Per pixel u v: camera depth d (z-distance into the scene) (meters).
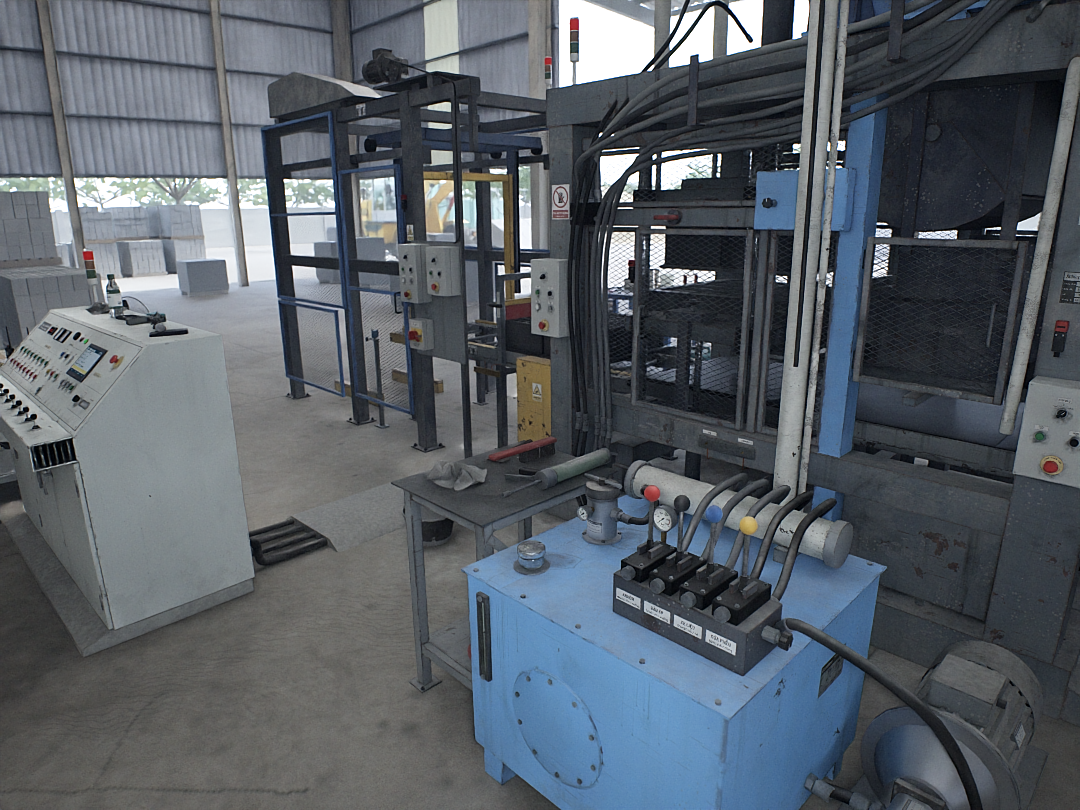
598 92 3.127
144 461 2.706
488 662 1.914
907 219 2.644
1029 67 1.975
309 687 2.503
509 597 1.785
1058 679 2.231
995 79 2.107
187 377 2.771
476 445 5.129
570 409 3.663
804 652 1.589
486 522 2.006
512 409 6.055
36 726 2.287
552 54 13.063
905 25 2.103
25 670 2.580
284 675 2.569
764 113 2.529
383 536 3.694
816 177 1.990
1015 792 1.635
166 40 15.000
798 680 1.598
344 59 17.754
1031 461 2.076
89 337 3.093
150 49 14.809
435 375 7.359
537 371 4.282
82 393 2.720
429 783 2.069
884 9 2.563
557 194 3.429
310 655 2.689
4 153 13.384
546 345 4.445
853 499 2.737
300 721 2.330
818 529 1.850
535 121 5.522
